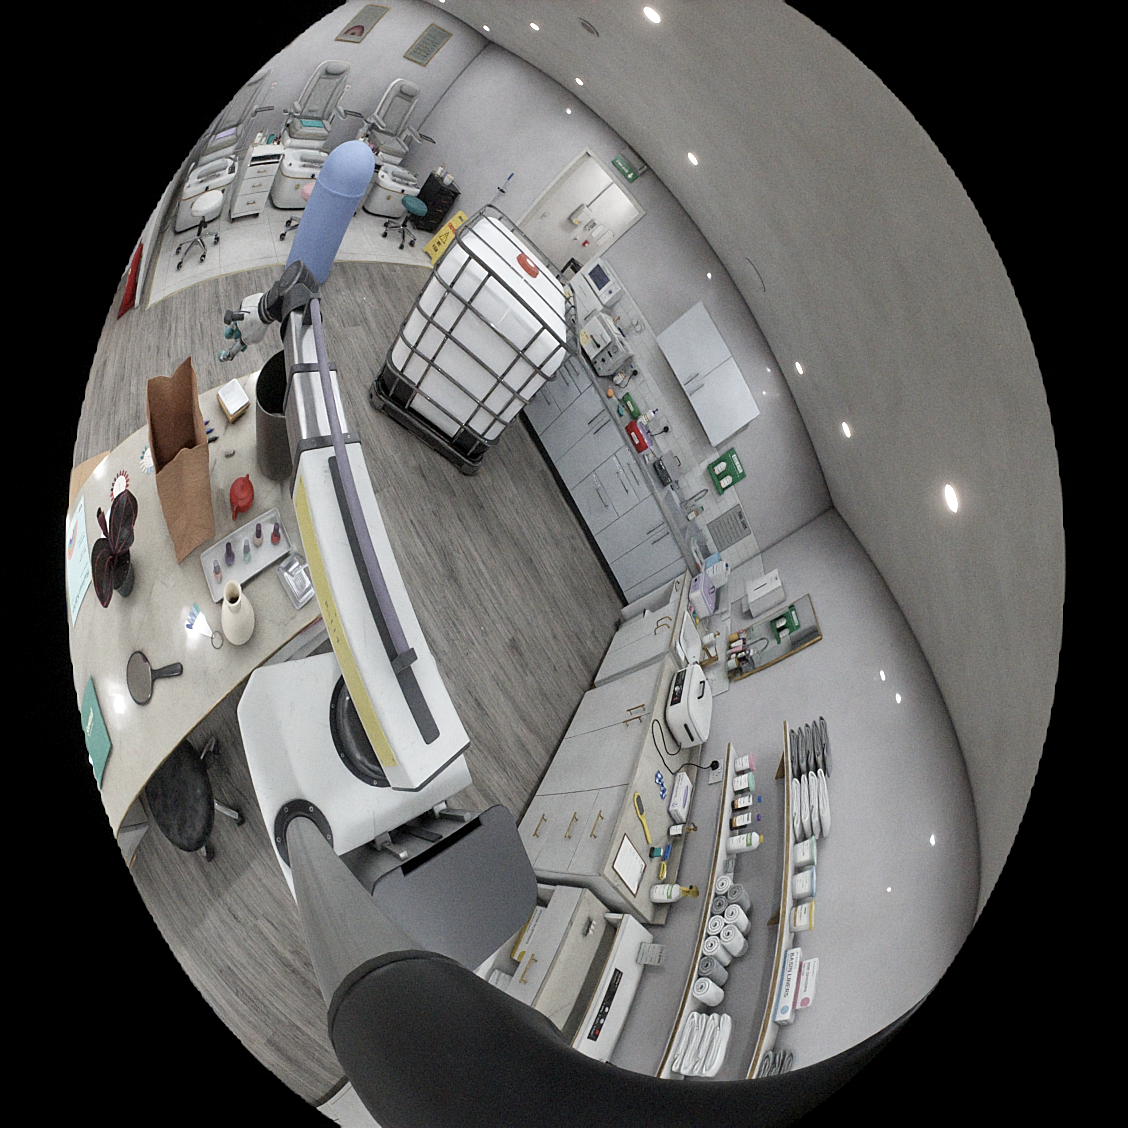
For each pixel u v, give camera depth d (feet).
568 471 11.322
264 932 1.990
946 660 2.543
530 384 7.036
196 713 1.460
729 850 3.920
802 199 2.141
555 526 10.883
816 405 6.601
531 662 8.193
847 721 4.317
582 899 3.883
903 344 1.804
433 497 7.593
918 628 3.701
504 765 6.583
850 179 1.151
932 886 1.185
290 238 5.640
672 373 10.523
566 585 10.273
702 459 11.103
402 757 1.042
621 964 3.237
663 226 8.702
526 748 7.156
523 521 9.782
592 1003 2.753
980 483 1.170
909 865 1.754
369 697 1.062
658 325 10.137
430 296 5.491
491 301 5.670
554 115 8.007
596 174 9.898
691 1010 2.216
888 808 2.633
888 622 4.780
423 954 0.206
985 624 1.367
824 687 5.280
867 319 2.329
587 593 10.949
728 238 6.064
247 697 0.973
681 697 6.294
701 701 6.348
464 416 7.495
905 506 3.250
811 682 5.653
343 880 0.393
